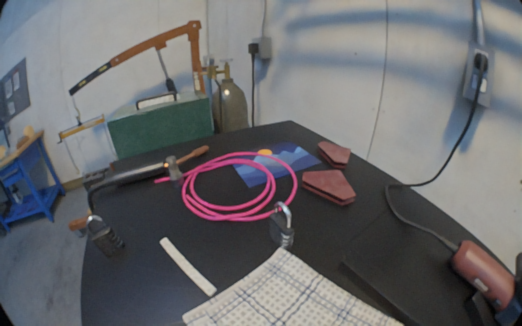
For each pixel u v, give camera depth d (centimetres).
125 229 25.1
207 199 33.2
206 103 67.9
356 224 27.1
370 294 15.9
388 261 20.0
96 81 126.3
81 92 120.4
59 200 128.6
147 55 145.2
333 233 26.0
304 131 61.2
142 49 103.3
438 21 18.0
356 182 36.8
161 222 27.6
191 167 42.7
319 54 53.3
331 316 14.2
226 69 76.0
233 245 24.8
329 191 32.4
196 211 29.8
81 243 92.8
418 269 17.3
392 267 19.0
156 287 17.5
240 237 26.0
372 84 40.5
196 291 18.1
